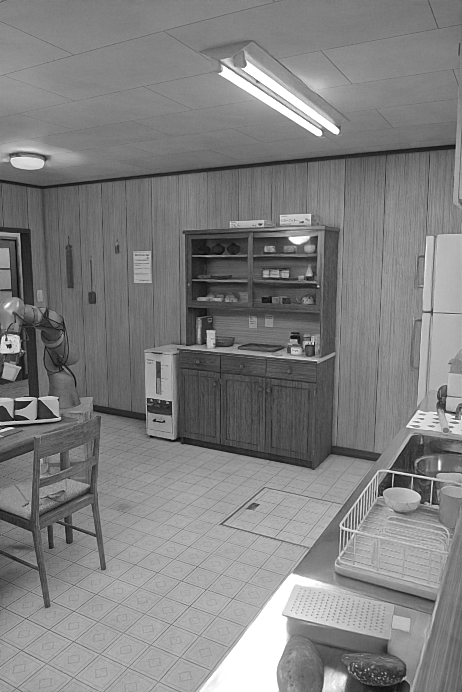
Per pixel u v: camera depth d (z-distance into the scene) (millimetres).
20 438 2609
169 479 3943
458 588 447
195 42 2030
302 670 858
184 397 4613
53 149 3910
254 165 4479
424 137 3521
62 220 5653
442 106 2826
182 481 3907
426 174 3842
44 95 2657
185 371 4575
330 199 4214
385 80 2440
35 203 5664
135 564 2807
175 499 3603
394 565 1308
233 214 4651
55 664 2078
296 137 3559
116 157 4220
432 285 3276
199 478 3964
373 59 2189
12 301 2841
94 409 5774
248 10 1769
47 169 4723
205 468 4161
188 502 3558
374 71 2327
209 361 4442
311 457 4102
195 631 2284
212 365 4432
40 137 3537
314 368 3992
